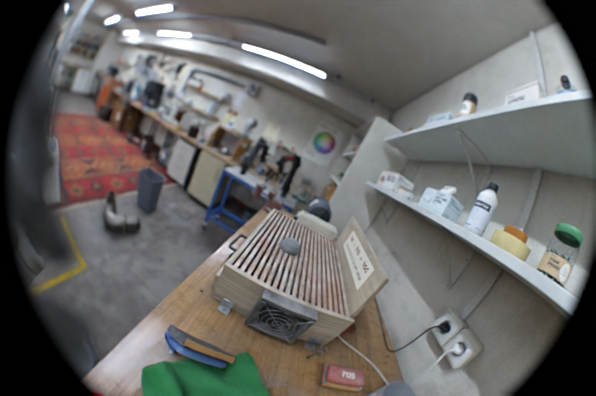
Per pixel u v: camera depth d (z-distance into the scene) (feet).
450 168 2.026
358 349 1.081
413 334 1.145
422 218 2.204
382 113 6.364
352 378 0.683
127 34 6.592
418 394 0.486
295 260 1.456
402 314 1.491
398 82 4.239
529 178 0.691
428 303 1.272
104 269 1.880
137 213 4.102
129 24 4.997
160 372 0.281
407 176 3.232
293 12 3.260
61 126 2.742
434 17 1.562
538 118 0.354
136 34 6.564
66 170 2.301
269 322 0.957
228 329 0.866
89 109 6.172
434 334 0.852
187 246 4.516
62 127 2.803
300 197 6.770
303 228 2.216
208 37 5.924
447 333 0.746
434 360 0.696
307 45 4.737
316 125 8.190
